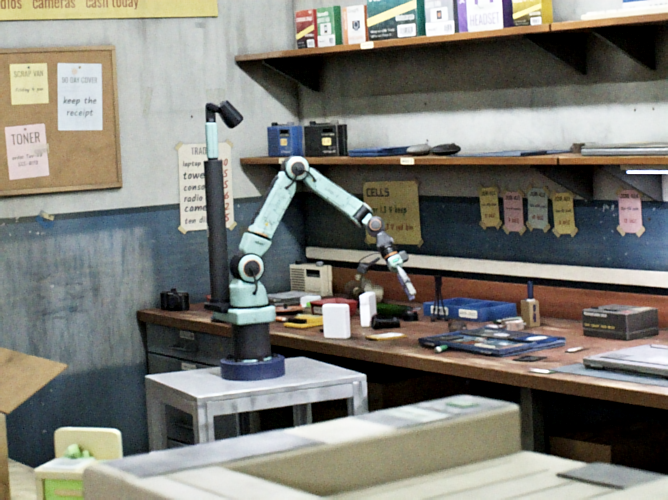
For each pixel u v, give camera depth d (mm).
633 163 4048
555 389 3680
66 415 5205
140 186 5413
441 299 4737
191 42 5559
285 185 4242
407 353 4172
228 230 5594
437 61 5127
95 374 5274
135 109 5421
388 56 5340
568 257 4644
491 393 4939
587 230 4577
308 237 5756
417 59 5212
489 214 4927
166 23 5508
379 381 4627
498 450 1296
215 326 4943
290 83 5776
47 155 5213
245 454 1176
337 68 5583
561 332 4369
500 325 4461
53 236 5223
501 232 4888
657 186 4313
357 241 5509
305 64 5645
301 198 5772
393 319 4649
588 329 4265
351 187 5531
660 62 4328
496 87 4893
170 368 5228
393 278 5305
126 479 1115
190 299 5493
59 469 1813
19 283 5145
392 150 5043
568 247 4643
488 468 1256
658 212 4345
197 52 5569
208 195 4278
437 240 5147
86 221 5293
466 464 1277
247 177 5651
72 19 5311
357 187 5502
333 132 5264
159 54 5486
